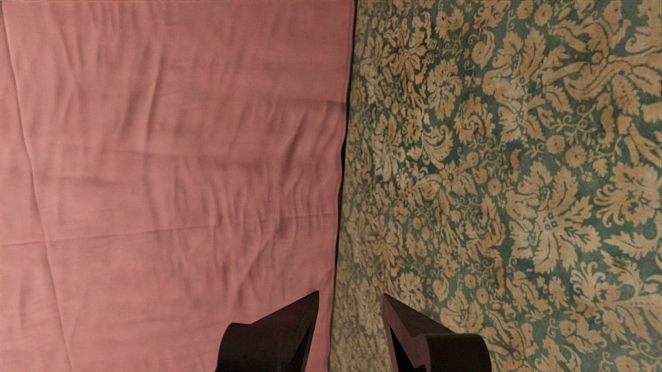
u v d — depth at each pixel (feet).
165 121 1.662
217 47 1.645
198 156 1.793
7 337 1.692
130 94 1.589
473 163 1.201
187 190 1.798
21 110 1.451
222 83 1.715
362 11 1.755
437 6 1.294
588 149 0.869
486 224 1.171
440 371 0.399
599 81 0.834
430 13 1.329
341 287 2.208
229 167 1.856
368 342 1.950
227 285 2.045
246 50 1.694
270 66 1.761
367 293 1.921
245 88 1.765
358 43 1.812
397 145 1.580
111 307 1.841
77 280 1.751
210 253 1.952
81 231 1.692
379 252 1.781
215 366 2.171
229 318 2.113
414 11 1.409
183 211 1.847
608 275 0.848
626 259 0.810
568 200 0.923
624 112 0.792
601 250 0.858
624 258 0.814
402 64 1.504
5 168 1.506
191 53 1.617
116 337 1.896
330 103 1.945
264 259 2.097
